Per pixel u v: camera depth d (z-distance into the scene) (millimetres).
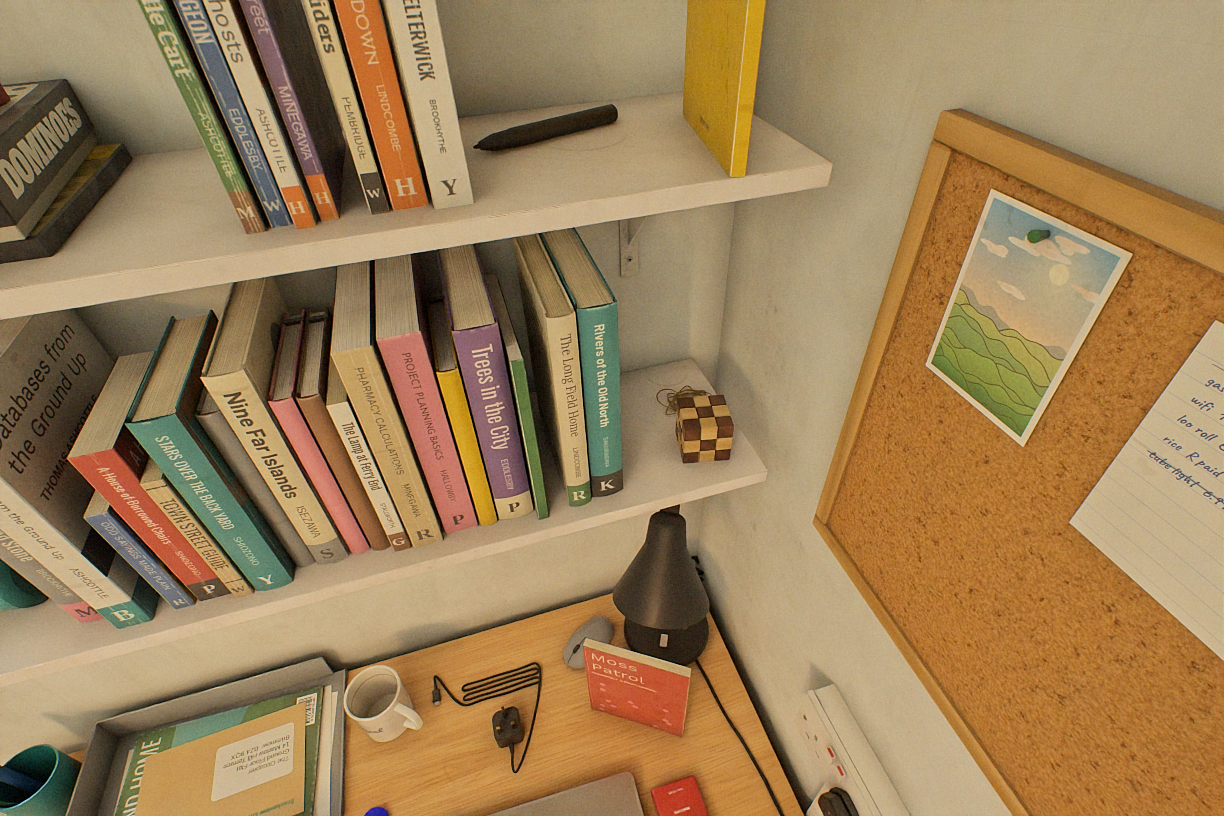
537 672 1006
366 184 384
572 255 562
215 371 443
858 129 469
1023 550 391
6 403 442
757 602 906
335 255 378
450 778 895
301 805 864
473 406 523
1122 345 303
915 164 422
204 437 467
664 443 706
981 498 416
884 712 623
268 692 990
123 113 475
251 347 465
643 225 677
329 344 539
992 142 342
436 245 393
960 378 409
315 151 365
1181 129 269
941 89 387
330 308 628
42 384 483
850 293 524
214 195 428
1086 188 298
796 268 599
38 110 400
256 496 519
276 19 337
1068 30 305
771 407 719
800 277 596
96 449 441
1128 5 278
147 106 477
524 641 1051
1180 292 273
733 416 838
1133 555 320
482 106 550
